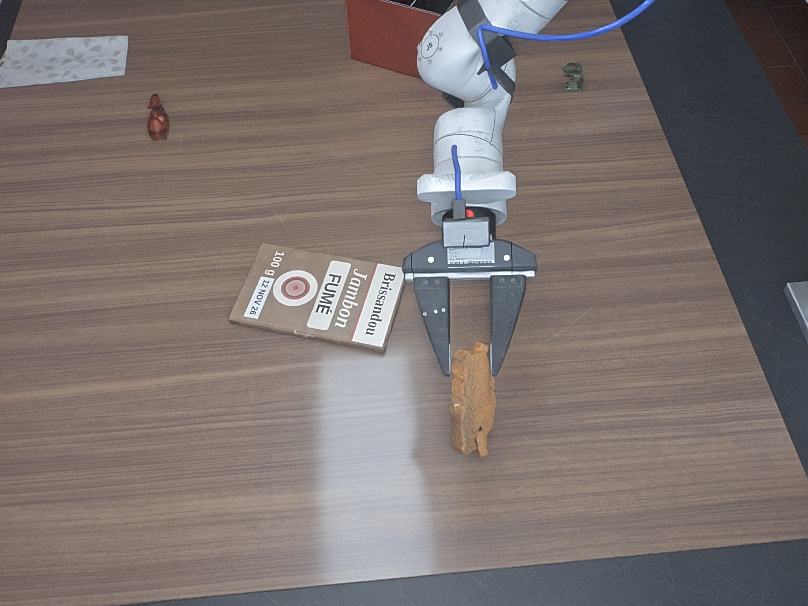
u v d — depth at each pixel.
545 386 0.939
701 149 1.171
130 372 0.966
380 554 0.826
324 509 0.857
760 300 1.008
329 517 0.851
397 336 0.986
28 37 1.373
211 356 0.976
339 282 1.023
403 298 1.021
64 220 1.117
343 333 0.976
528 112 1.224
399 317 1.003
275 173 1.161
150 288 1.041
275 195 1.135
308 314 0.995
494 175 0.713
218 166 1.173
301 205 1.122
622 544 0.826
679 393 0.928
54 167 1.181
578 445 0.893
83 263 1.070
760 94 1.239
